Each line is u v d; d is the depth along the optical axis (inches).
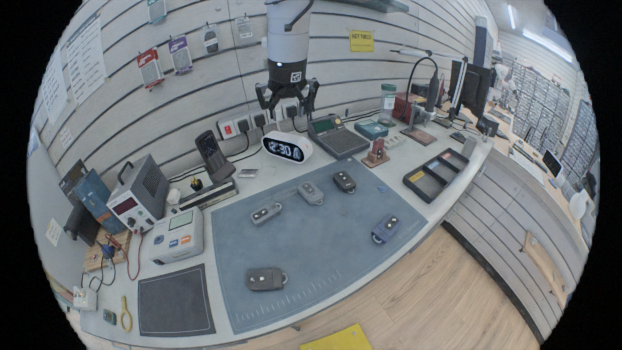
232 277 9.77
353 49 22.69
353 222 12.90
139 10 5.47
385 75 28.63
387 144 20.38
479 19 26.17
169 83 13.91
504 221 22.15
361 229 12.32
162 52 11.15
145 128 14.73
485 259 27.77
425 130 24.40
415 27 23.87
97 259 6.94
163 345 4.21
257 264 10.65
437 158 17.86
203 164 21.80
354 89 27.58
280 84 11.84
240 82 18.79
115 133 11.92
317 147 22.14
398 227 11.42
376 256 10.44
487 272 26.52
